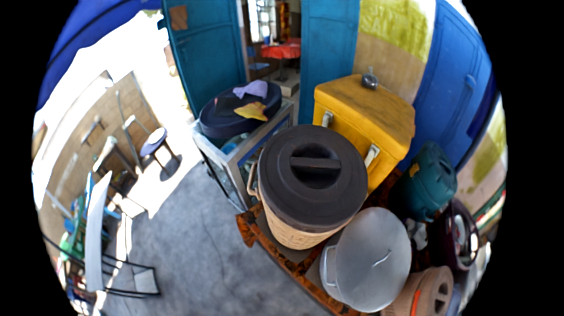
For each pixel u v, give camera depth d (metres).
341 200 0.260
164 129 1.563
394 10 0.382
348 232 0.337
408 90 0.726
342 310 0.301
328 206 0.256
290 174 0.307
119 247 0.894
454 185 0.176
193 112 1.262
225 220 1.283
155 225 1.201
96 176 1.021
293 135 0.390
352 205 0.247
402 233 0.283
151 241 1.068
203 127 0.598
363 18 0.616
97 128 0.931
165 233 1.155
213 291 0.841
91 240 0.309
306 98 1.493
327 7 0.716
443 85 0.397
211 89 1.378
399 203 0.454
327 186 0.297
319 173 0.335
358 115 0.355
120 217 1.158
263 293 0.849
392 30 0.518
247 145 0.612
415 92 0.680
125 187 1.540
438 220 0.306
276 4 2.205
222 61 1.360
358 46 0.816
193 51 0.974
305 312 0.707
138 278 0.704
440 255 0.192
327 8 0.723
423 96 0.630
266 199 0.283
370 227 0.326
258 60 2.665
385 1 0.379
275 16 2.334
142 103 1.640
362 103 0.391
